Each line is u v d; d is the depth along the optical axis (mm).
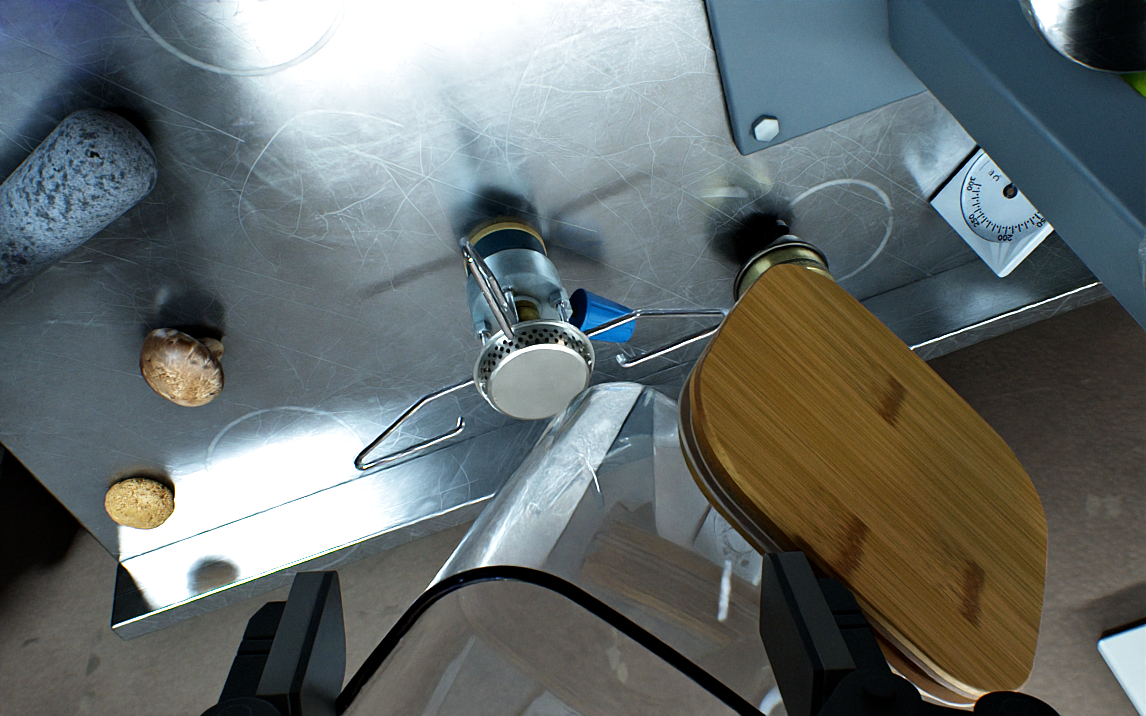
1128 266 394
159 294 583
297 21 502
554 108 558
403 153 558
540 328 525
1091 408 638
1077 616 557
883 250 668
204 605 678
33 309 573
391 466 704
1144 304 392
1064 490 607
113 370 609
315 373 640
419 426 685
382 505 682
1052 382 657
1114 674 530
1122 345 662
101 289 574
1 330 578
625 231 619
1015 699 159
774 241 615
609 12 530
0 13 473
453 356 653
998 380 669
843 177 625
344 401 659
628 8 531
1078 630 552
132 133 498
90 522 682
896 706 161
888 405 280
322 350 630
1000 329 661
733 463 228
